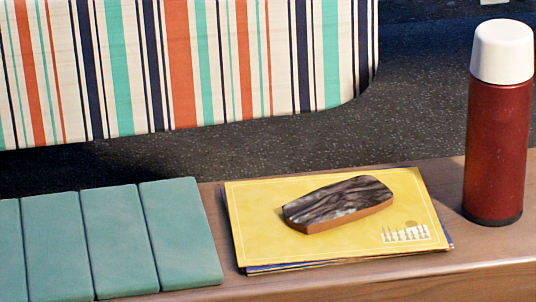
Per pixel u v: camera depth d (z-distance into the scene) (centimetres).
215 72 218.2
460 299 201.0
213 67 217.7
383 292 198.0
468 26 377.9
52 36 210.1
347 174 216.5
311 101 223.5
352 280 196.5
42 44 210.5
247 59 217.9
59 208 210.0
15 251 200.5
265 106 222.7
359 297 197.8
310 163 319.2
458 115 336.6
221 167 318.5
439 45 368.5
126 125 220.0
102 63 213.8
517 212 206.7
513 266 199.6
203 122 222.1
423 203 209.1
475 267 198.7
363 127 332.6
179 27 213.1
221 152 324.2
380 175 216.1
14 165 321.2
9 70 211.7
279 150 324.4
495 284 200.7
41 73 212.9
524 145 201.2
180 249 200.2
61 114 217.1
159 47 214.3
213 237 205.8
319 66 220.4
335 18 216.8
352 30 218.5
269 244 200.8
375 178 212.5
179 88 218.4
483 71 194.7
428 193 214.7
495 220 205.6
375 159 320.1
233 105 221.7
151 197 212.1
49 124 217.7
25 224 206.5
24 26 208.5
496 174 201.7
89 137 219.8
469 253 200.9
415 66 358.6
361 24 218.3
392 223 204.7
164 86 217.7
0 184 314.3
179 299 193.4
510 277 200.5
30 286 193.3
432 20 381.6
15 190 312.0
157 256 198.9
